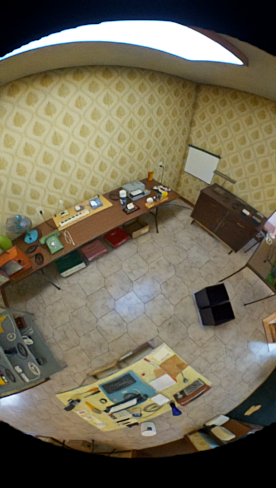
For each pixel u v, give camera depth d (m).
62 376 1.031
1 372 0.402
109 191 1.854
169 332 1.496
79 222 1.505
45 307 1.602
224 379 0.996
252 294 1.732
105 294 1.778
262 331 1.358
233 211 1.651
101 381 0.650
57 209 1.545
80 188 1.542
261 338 1.292
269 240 1.473
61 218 1.525
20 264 1.034
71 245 1.332
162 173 2.197
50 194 1.346
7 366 0.471
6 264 0.969
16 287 1.717
